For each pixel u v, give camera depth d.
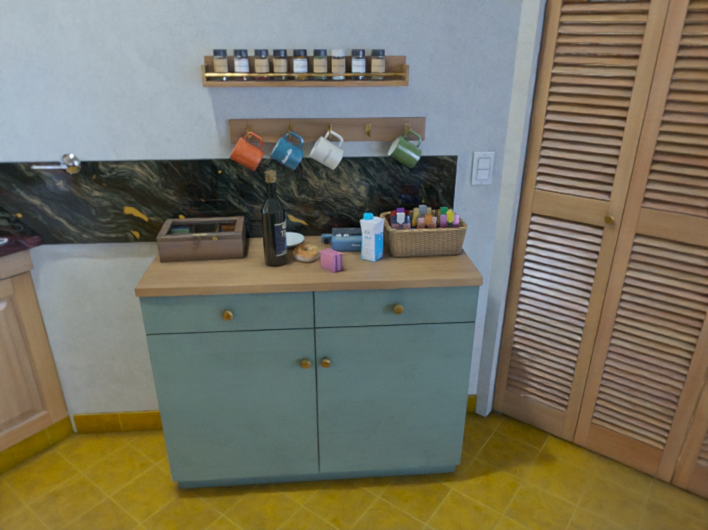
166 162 1.827
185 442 1.845
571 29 1.721
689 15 1.533
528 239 2.049
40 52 1.676
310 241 1.926
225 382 1.758
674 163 1.682
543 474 2.071
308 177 1.888
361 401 1.835
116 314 2.067
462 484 2.024
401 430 1.901
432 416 1.887
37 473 2.067
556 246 1.990
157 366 1.712
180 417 1.801
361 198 1.936
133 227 1.911
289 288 1.615
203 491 1.989
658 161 1.707
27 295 1.956
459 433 1.929
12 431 2.037
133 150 1.821
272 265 1.713
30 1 1.618
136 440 2.235
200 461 1.885
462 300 1.704
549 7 1.733
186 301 1.626
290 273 1.674
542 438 2.253
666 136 1.663
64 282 1.996
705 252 1.701
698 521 1.875
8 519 1.873
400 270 1.697
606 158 1.789
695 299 1.756
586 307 2.000
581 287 1.975
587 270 1.947
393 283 1.636
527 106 1.841
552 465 2.114
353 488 2.005
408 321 1.719
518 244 2.068
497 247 2.070
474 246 2.073
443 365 1.801
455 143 1.901
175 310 1.636
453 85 1.819
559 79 1.792
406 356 1.774
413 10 1.714
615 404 2.058
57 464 2.110
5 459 2.063
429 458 1.966
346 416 1.856
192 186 1.868
